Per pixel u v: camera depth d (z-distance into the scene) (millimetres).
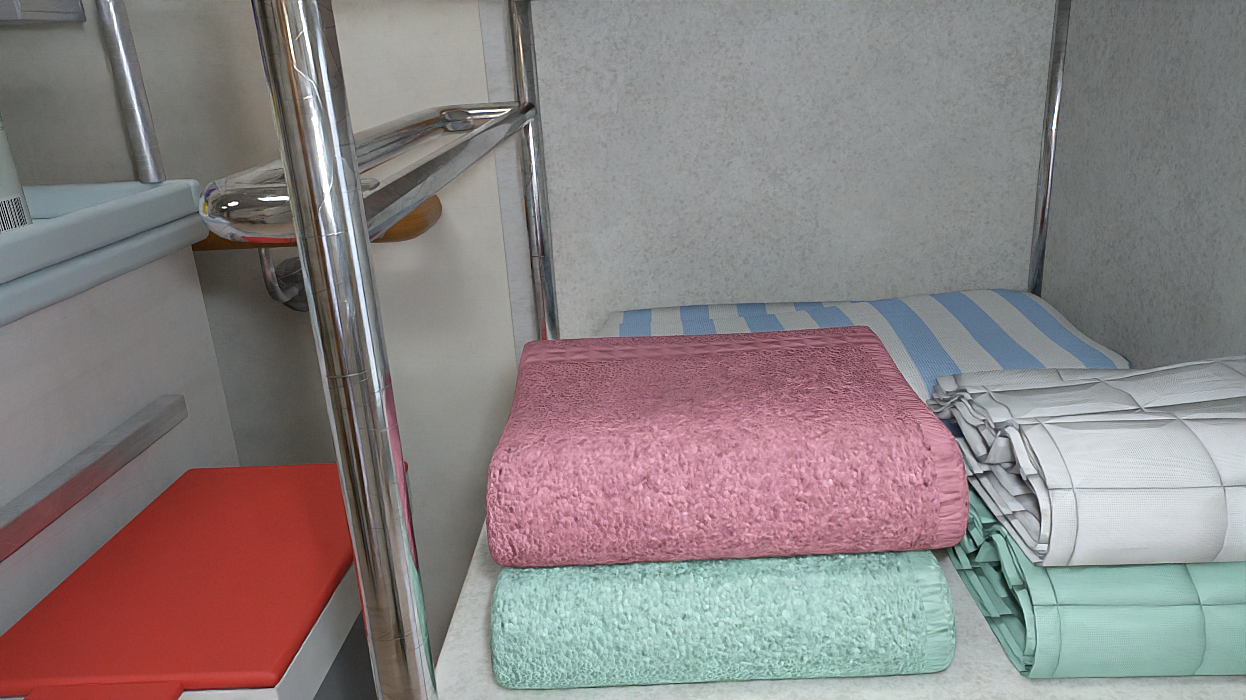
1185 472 343
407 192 348
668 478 341
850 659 357
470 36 879
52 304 608
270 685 490
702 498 340
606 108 753
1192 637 350
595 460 344
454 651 407
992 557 411
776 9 726
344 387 292
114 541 633
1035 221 775
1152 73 604
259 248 878
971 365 538
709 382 399
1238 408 382
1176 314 588
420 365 992
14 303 571
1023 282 794
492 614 360
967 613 412
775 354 429
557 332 815
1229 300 534
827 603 354
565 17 731
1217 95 538
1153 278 612
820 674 364
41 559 606
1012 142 755
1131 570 362
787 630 353
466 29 878
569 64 743
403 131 578
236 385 1007
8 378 583
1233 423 360
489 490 345
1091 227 694
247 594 560
